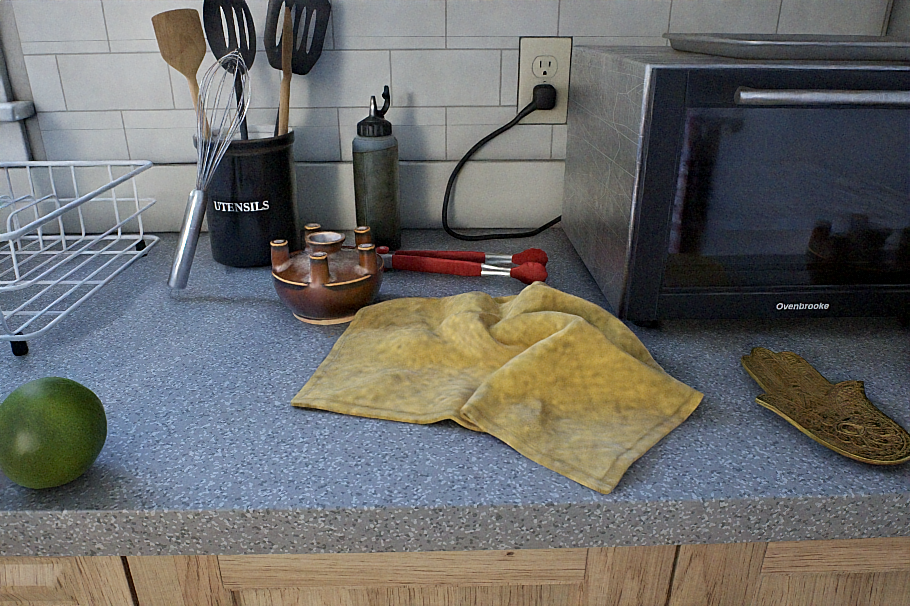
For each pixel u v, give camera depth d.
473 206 0.979
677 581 0.526
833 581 0.542
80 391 0.448
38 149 0.943
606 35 0.899
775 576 0.539
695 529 0.453
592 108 0.753
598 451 0.482
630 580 0.524
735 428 0.518
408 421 0.527
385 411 0.536
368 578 0.516
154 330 0.681
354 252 0.721
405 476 0.466
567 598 0.541
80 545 0.444
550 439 0.499
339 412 0.539
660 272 0.627
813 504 0.447
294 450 0.494
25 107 0.896
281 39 0.844
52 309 0.729
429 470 0.473
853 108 0.573
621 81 0.638
